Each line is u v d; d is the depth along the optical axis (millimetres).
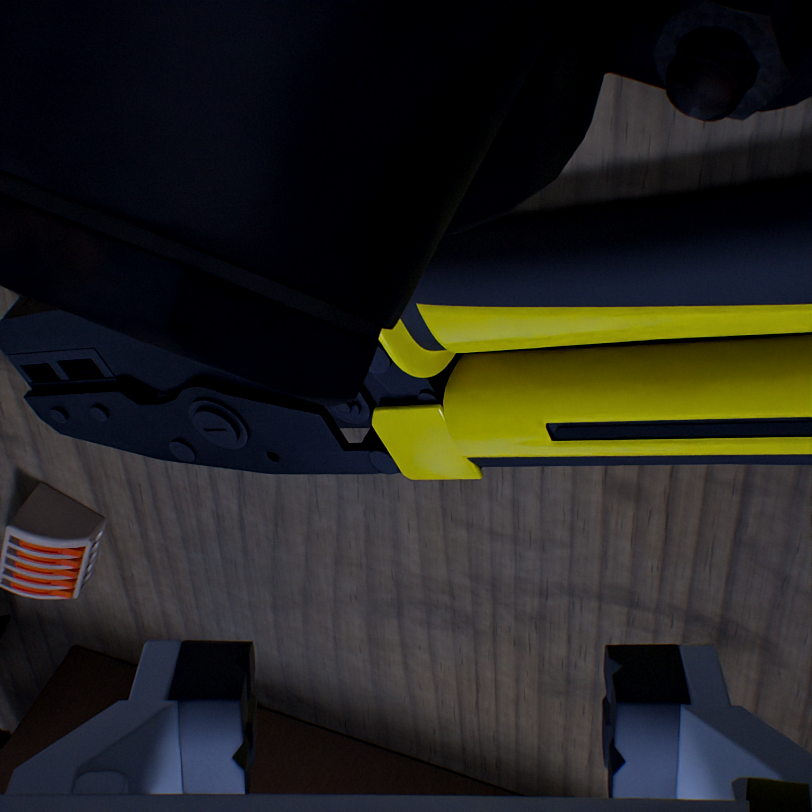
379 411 380
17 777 221
